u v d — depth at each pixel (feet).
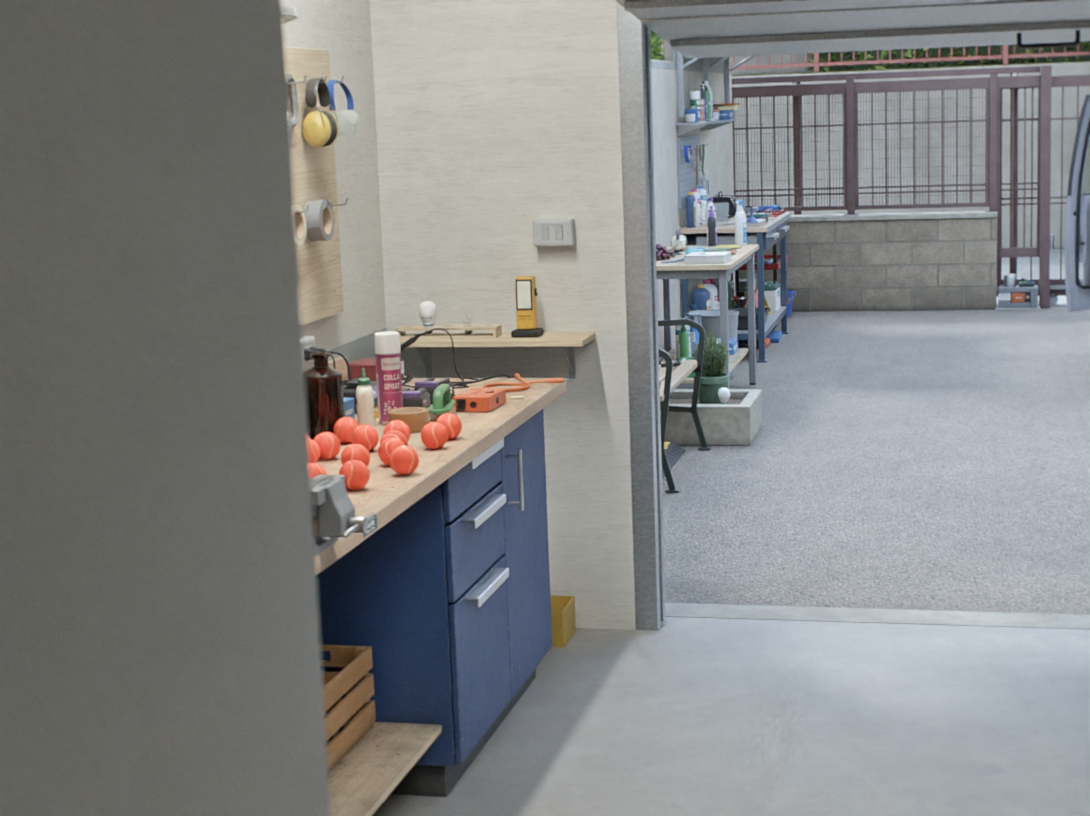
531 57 18.403
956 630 18.728
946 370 36.303
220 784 2.518
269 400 2.691
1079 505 24.131
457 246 18.922
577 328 18.771
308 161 16.684
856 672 17.484
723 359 29.794
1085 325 42.386
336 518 10.690
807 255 46.948
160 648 2.331
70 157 2.096
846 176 46.630
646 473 18.862
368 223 18.683
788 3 16.714
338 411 14.456
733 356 34.284
